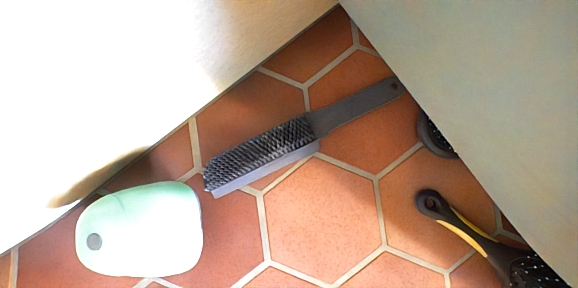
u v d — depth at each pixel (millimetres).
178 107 335
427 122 342
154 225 296
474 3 154
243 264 379
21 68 162
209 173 350
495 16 149
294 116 383
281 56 385
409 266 379
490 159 238
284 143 371
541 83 152
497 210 382
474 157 258
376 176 383
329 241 379
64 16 150
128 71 218
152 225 295
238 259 379
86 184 348
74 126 232
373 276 378
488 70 176
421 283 378
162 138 384
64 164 274
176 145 383
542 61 144
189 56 258
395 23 227
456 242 379
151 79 249
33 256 379
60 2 144
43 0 140
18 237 364
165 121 345
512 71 162
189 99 336
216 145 382
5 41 148
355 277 378
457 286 378
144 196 302
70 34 160
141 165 382
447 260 379
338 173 381
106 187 382
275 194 381
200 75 303
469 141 248
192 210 322
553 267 275
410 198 381
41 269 379
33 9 141
